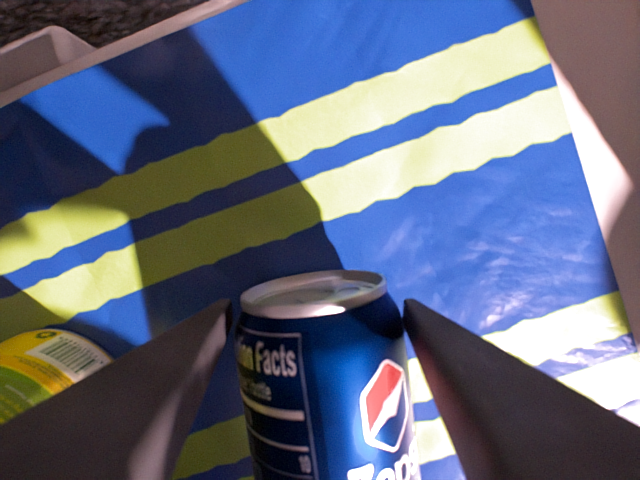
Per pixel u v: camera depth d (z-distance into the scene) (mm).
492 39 156
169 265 172
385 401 119
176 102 165
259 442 125
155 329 175
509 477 63
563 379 170
